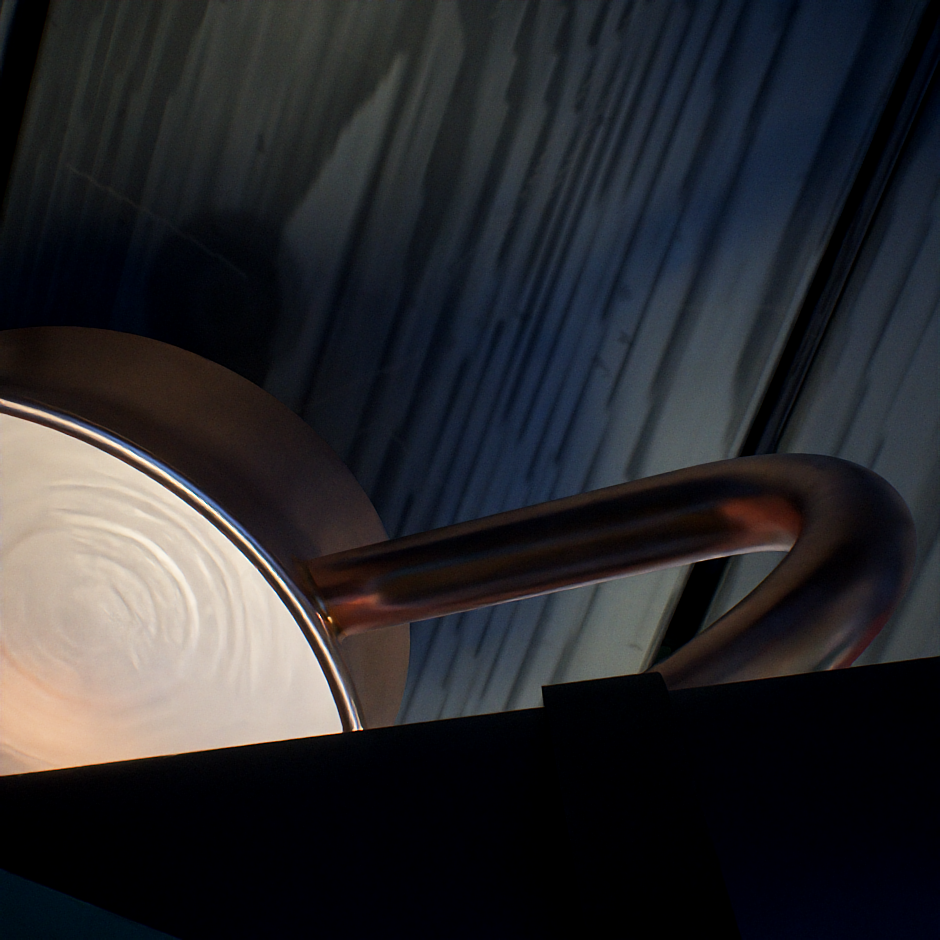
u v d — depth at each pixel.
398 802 0.125
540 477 0.351
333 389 0.352
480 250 0.338
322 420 0.355
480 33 0.325
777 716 0.128
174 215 0.347
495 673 0.366
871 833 0.121
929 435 0.334
